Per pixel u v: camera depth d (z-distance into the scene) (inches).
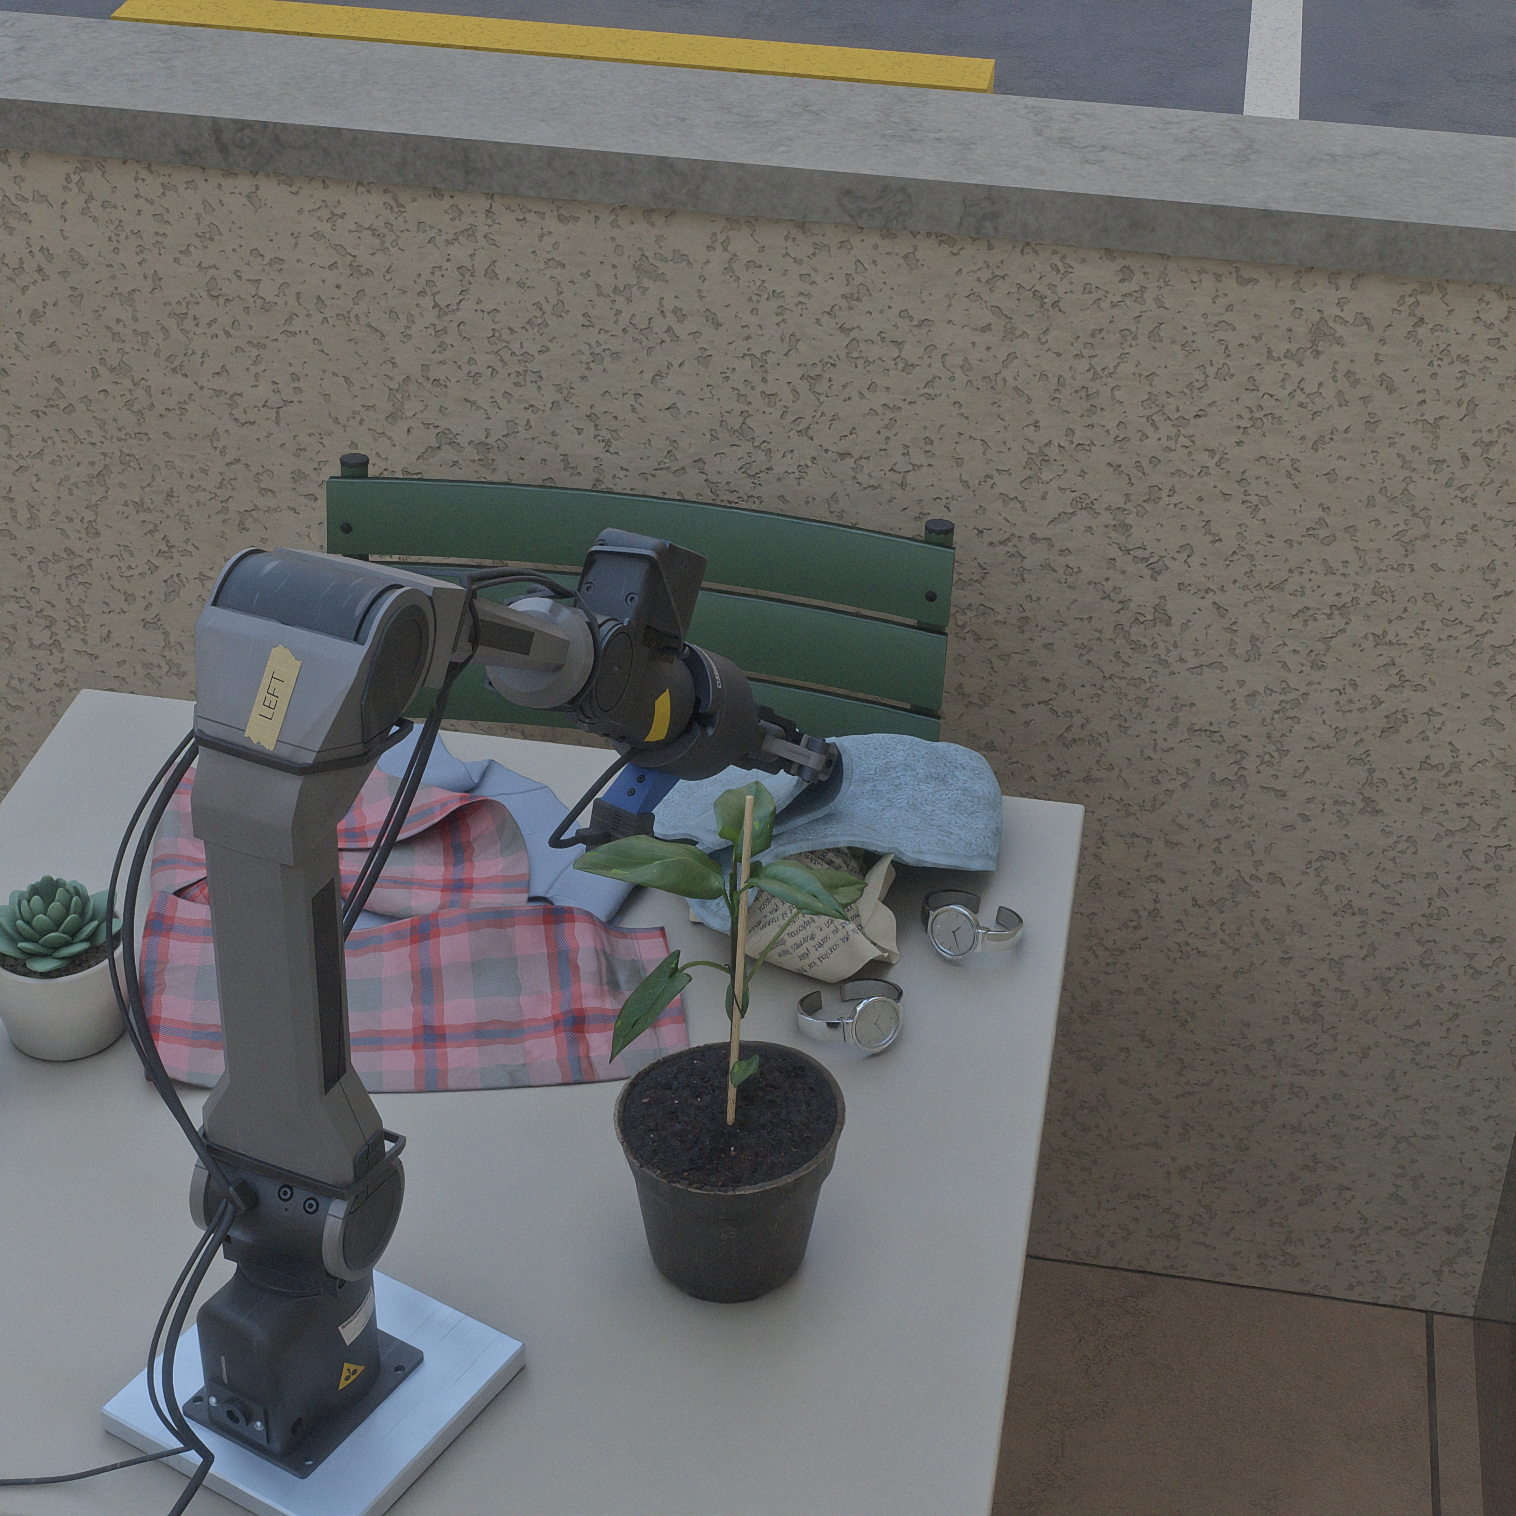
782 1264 56.48
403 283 82.64
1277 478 81.25
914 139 79.83
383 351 84.03
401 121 80.06
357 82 82.59
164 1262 57.43
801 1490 52.78
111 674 92.57
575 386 83.56
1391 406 79.38
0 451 88.41
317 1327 51.58
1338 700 85.03
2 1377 54.68
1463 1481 91.61
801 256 79.95
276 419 86.00
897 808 68.67
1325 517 81.68
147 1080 62.16
